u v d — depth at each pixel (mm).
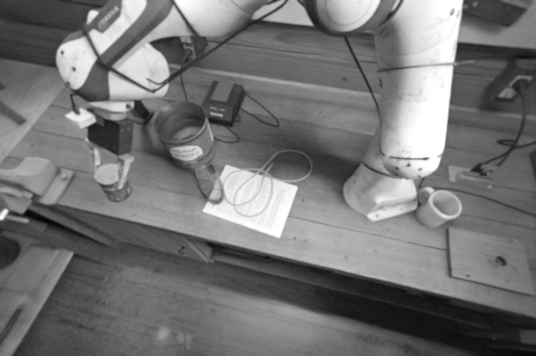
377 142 639
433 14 341
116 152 621
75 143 972
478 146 917
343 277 1345
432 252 758
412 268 739
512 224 792
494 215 803
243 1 351
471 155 902
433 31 356
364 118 988
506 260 727
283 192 856
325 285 1331
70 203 861
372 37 785
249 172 894
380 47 408
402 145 476
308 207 831
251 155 926
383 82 456
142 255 1685
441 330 1453
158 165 918
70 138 983
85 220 1179
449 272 727
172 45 979
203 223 817
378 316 1491
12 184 754
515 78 747
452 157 900
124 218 832
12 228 1121
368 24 313
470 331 1357
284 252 770
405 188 752
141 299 1566
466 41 707
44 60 1222
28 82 1183
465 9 633
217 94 960
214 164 914
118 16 361
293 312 1512
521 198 826
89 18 489
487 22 661
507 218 798
